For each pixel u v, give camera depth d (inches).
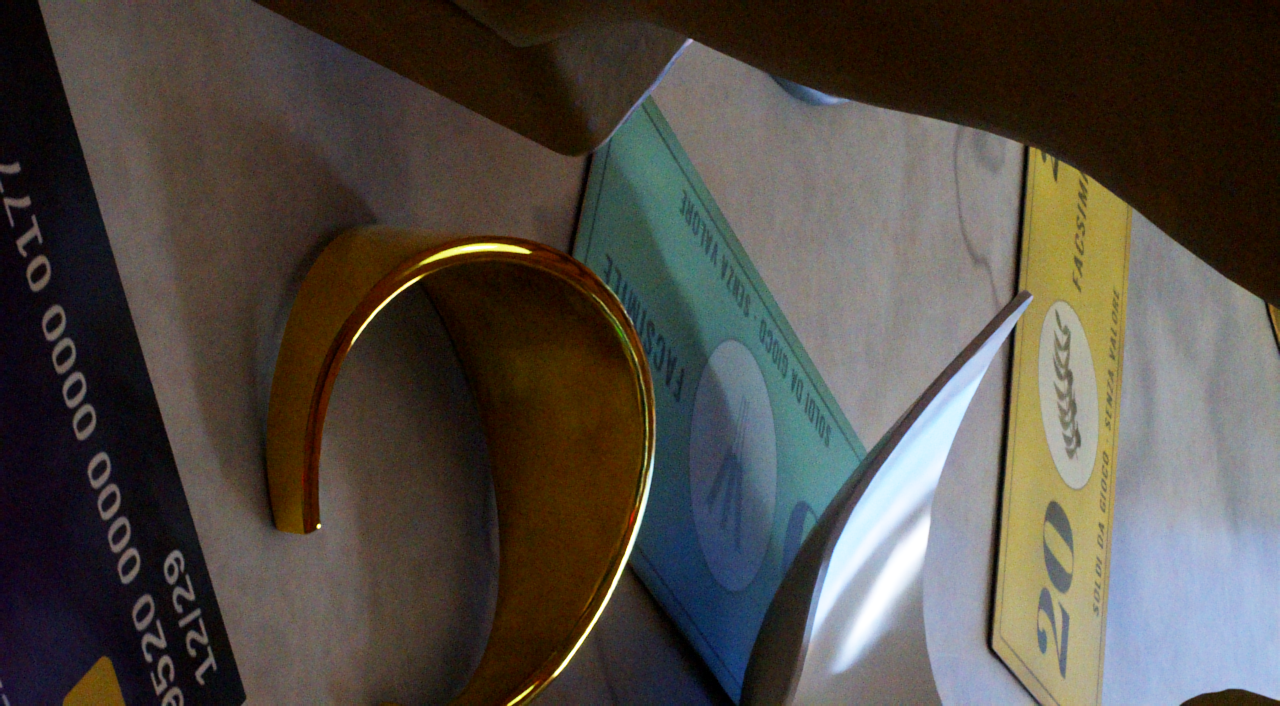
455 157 17.88
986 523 25.41
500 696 17.21
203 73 15.62
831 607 21.07
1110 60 2.77
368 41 3.66
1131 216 29.31
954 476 24.81
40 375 14.19
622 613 19.43
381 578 16.87
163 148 15.27
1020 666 25.78
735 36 3.17
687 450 20.29
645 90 3.58
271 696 15.83
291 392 15.82
